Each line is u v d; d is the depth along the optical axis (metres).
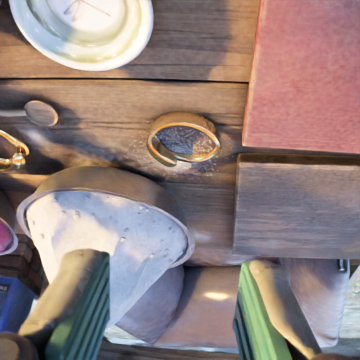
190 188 0.432
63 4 0.247
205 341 1.307
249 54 0.279
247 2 0.244
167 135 0.362
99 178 0.373
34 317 0.079
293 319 0.084
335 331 1.044
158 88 0.314
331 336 1.094
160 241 0.389
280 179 0.376
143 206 0.374
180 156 0.376
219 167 0.395
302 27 0.238
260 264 0.107
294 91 0.283
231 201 0.447
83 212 0.369
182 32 0.268
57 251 0.369
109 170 0.384
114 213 0.364
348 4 0.220
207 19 0.258
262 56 0.260
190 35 0.270
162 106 0.331
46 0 0.244
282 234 0.469
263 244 0.496
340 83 0.272
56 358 0.070
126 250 0.371
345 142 0.323
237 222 0.454
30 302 1.834
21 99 0.337
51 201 0.369
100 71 0.304
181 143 0.369
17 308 1.701
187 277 1.352
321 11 0.227
